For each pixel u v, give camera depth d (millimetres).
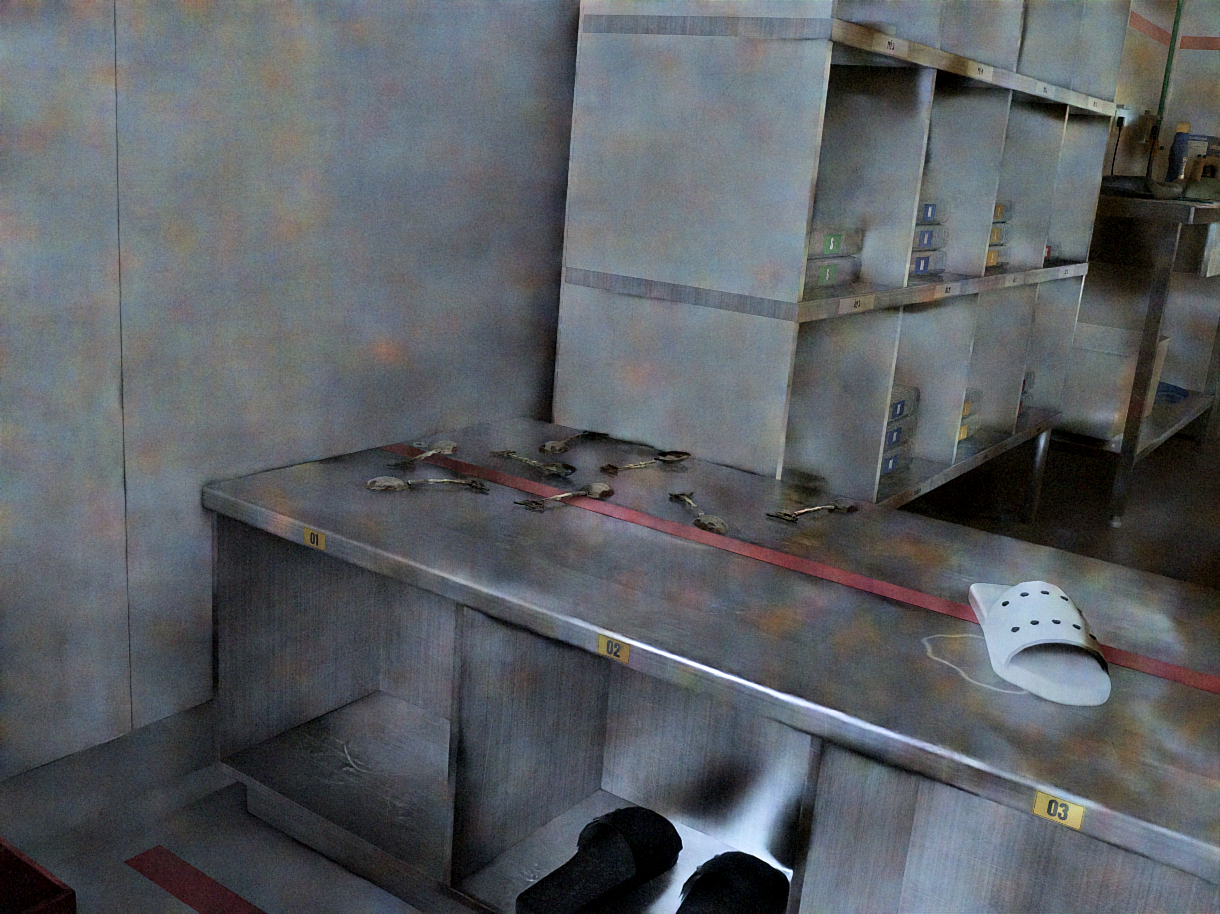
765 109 1665
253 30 1427
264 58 1449
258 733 1562
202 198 1421
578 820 1451
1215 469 3897
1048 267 2689
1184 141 4509
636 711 1472
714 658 1054
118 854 1448
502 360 1945
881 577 1292
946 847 1261
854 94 1992
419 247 1735
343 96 1561
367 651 1700
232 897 1387
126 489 1422
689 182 1754
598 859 1345
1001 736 952
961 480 3498
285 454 1612
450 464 1583
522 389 2005
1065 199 2955
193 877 1417
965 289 2247
